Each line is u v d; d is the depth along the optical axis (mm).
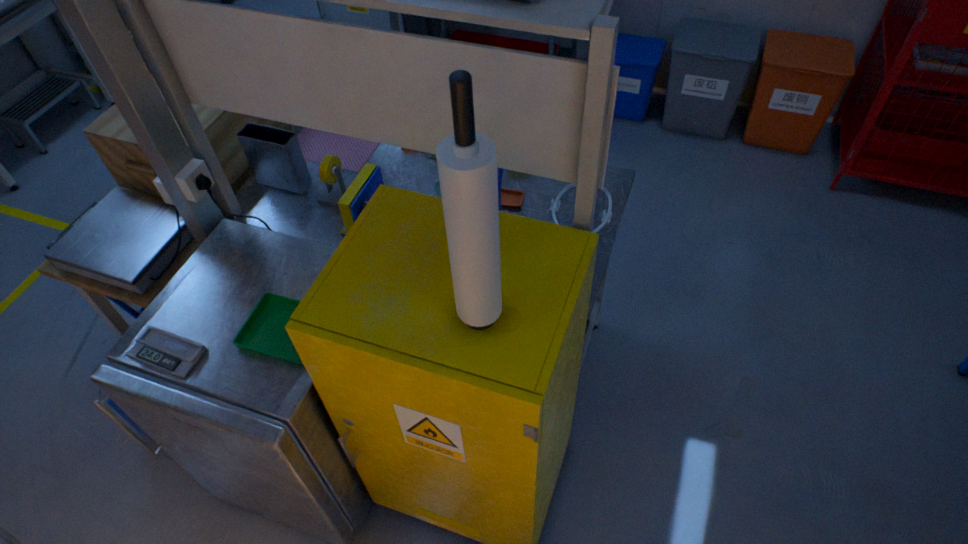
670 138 3340
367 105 1441
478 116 1349
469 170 915
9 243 3062
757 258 2784
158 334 1604
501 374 1186
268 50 1423
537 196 1951
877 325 2531
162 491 2225
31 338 2685
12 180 3282
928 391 2336
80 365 2585
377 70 1353
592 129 1220
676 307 2634
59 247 1898
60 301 2810
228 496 2058
